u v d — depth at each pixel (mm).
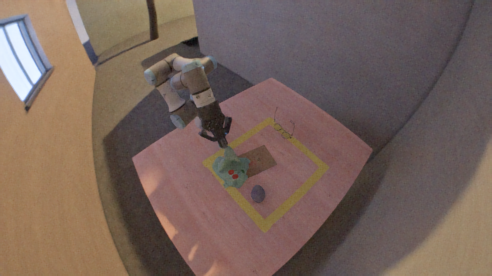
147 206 1405
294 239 580
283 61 1754
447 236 128
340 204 1290
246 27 1828
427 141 464
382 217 471
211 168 764
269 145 841
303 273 647
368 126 1340
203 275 492
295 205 663
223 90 2412
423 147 479
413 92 815
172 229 593
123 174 1591
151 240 1214
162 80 601
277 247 564
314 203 665
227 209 655
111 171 1602
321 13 1051
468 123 198
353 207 904
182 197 678
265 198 684
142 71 2959
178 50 3458
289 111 985
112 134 1941
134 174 1600
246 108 996
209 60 546
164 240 1230
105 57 4072
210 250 554
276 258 538
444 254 108
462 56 272
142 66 3112
